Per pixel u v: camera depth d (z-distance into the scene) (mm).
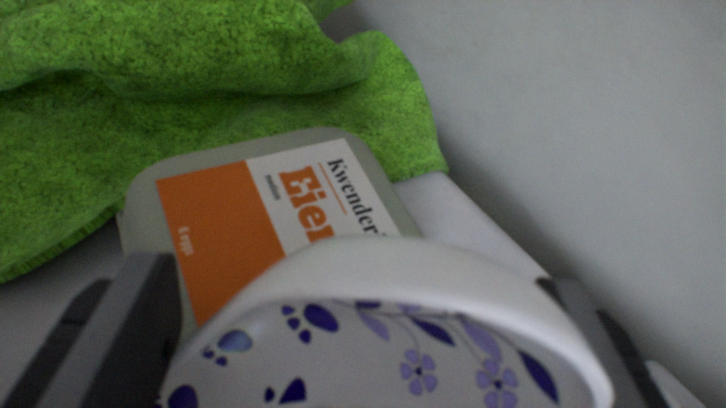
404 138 305
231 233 170
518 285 65
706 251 306
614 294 373
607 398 67
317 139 203
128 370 77
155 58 233
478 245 272
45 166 244
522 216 414
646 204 324
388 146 300
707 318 323
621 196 336
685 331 340
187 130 281
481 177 433
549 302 65
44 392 71
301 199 183
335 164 196
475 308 61
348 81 299
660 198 315
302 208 180
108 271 230
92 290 88
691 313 331
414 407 99
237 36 246
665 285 337
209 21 243
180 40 239
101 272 230
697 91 274
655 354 367
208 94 282
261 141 198
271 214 177
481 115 404
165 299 92
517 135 384
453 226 277
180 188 178
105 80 234
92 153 253
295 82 272
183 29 240
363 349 107
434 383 98
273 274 83
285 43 256
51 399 66
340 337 109
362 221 181
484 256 72
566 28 318
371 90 327
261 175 187
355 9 474
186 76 242
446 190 292
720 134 273
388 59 327
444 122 441
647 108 298
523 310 61
